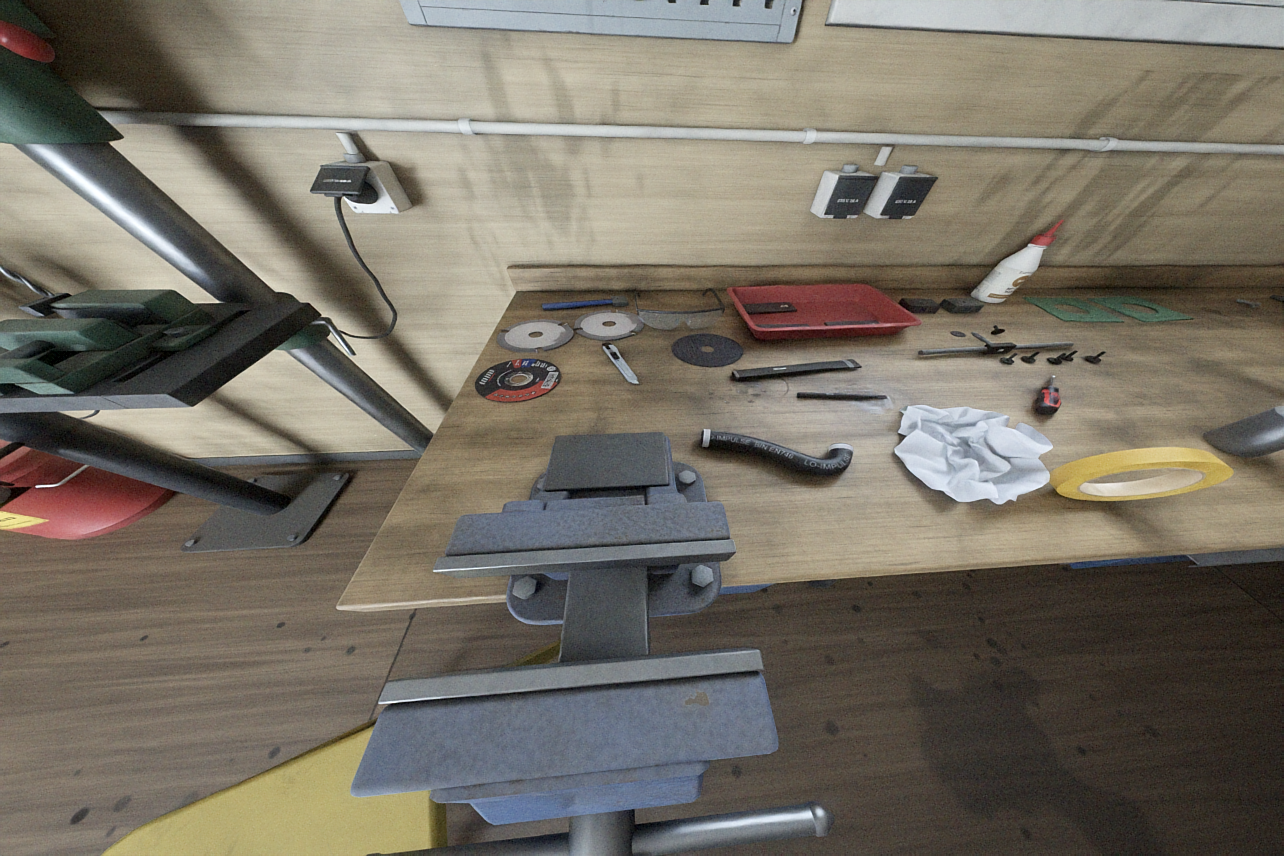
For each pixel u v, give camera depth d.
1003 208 0.664
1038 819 0.703
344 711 0.796
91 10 0.395
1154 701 0.849
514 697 0.128
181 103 0.465
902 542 0.328
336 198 0.476
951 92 0.509
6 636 0.886
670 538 0.175
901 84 0.498
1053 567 1.091
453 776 0.113
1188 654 0.925
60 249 0.612
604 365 0.530
